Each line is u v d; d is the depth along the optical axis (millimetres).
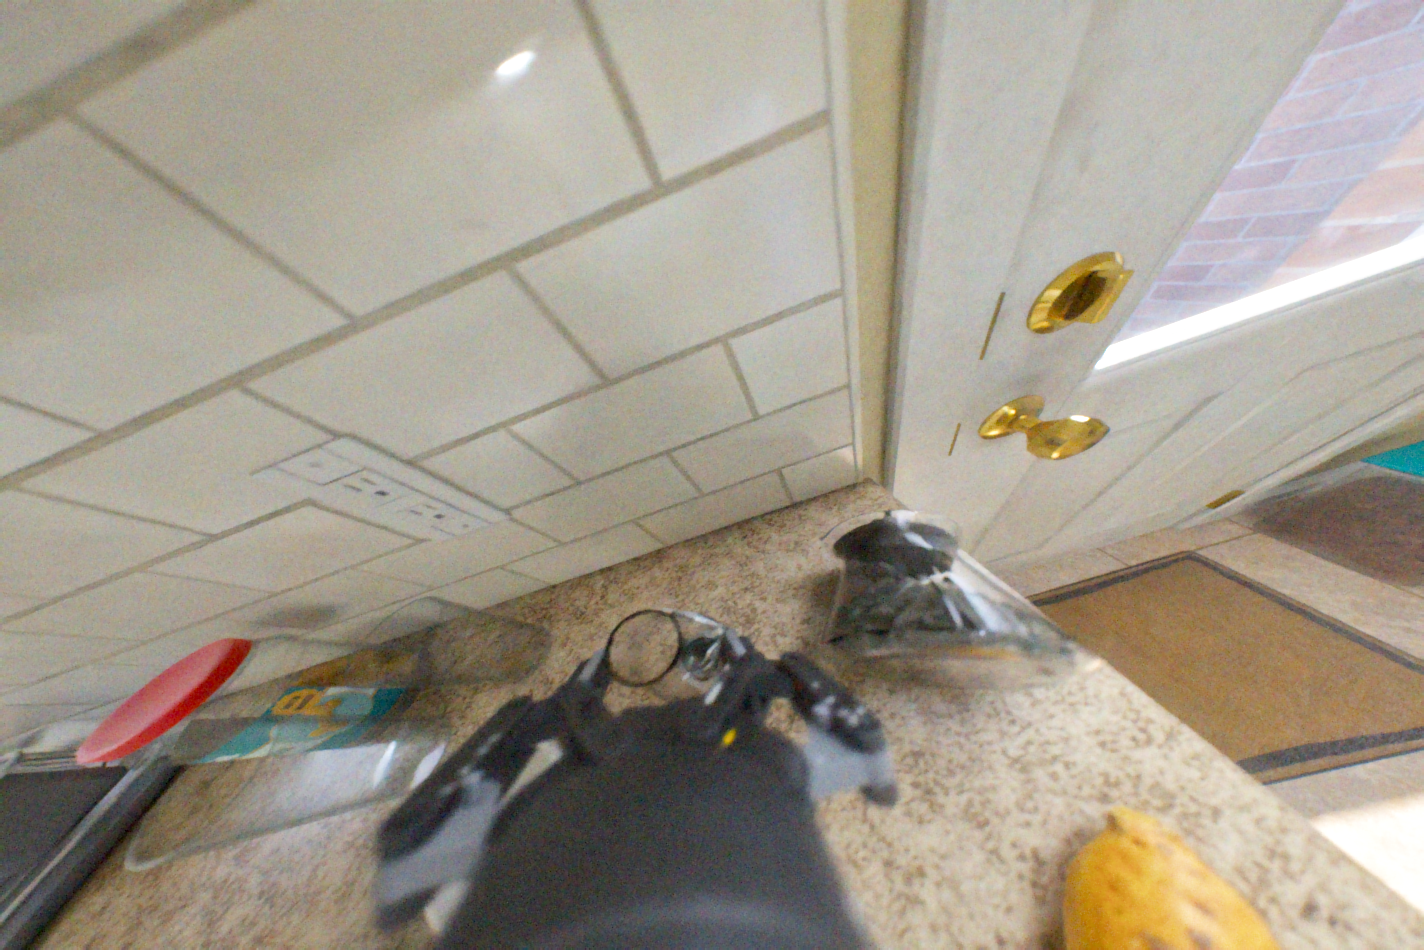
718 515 322
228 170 101
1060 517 614
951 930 131
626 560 356
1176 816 134
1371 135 779
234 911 221
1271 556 780
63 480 162
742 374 199
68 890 266
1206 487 678
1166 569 820
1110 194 172
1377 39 723
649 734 100
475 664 315
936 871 143
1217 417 414
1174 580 799
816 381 216
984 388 272
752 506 322
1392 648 618
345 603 301
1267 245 978
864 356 217
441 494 216
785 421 239
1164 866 111
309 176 105
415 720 289
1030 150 136
